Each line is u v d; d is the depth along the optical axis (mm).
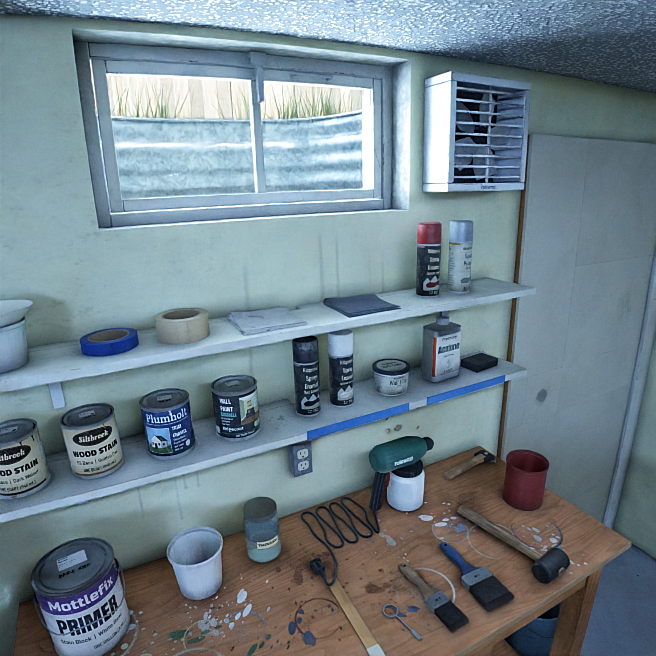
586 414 1958
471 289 1343
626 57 1209
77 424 903
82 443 905
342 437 1406
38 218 902
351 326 1077
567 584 1082
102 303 1000
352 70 1211
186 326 937
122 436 1095
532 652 1720
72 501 880
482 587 1070
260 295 1167
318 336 1276
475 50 1172
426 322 1442
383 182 1343
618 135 1650
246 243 1116
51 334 968
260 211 1197
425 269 1236
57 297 955
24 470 867
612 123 1618
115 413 1074
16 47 810
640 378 2076
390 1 841
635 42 1071
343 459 1431
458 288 1296
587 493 2152
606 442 2109
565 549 1192
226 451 1025
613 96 1586
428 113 1229
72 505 1079
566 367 1797
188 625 1012
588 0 822
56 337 974
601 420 2033
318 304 1224
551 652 1381
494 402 1696
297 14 897
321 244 1208
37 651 940
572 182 1544
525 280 1556
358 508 1391
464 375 1391
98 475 934
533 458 1407
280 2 832
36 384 799
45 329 960
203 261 1079
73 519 1089
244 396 1043
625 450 2190
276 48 1057
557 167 1492
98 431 915
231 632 995
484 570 1119
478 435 1703
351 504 1410
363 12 896
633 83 1536
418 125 1250
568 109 1497
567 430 1919
